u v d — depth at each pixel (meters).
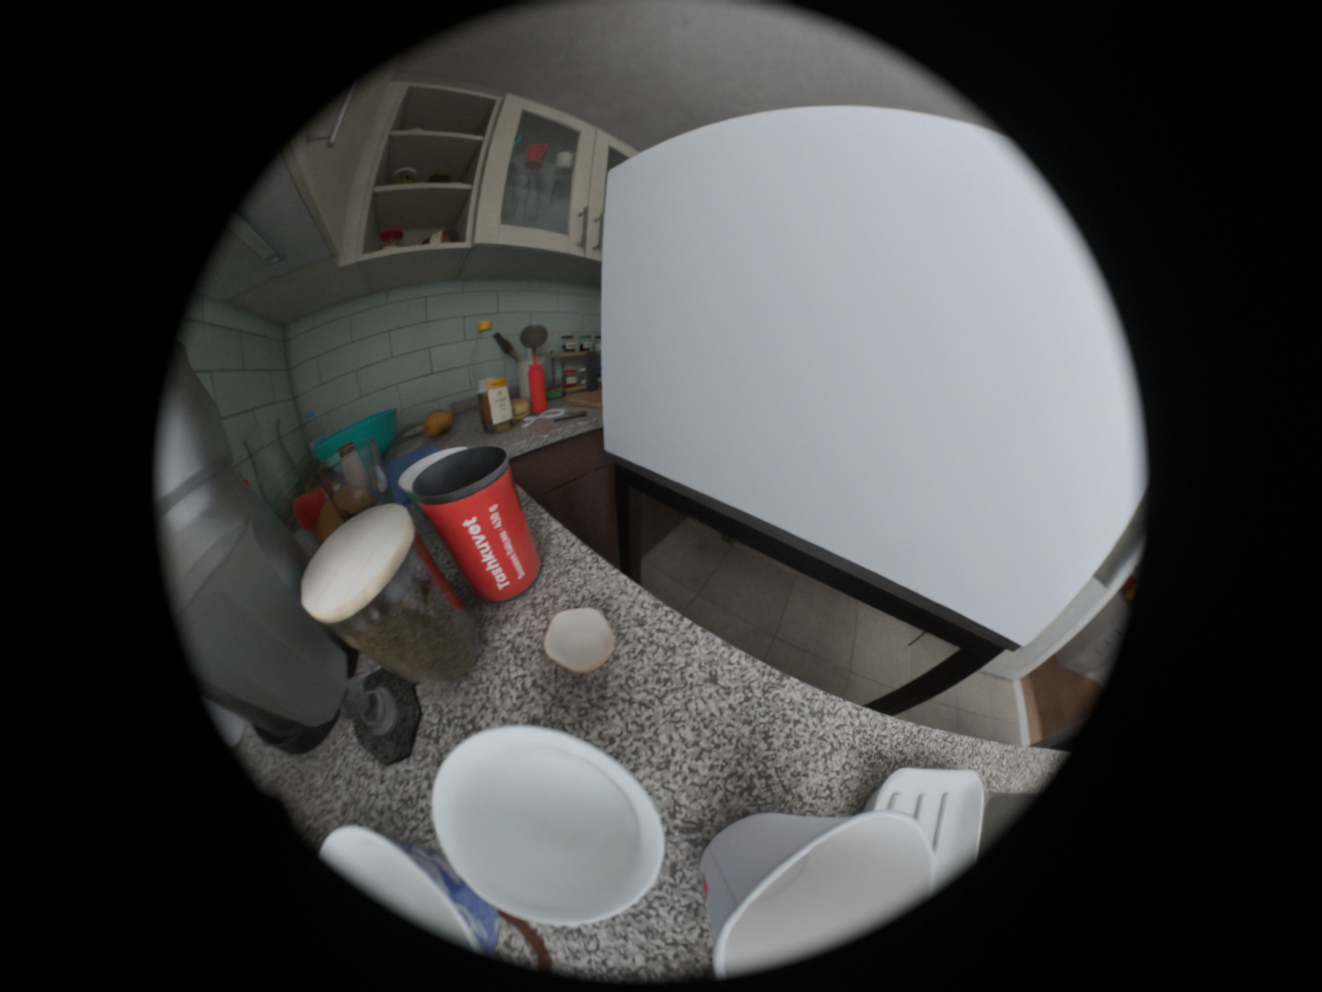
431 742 0.052
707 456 0.353
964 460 0.112
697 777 0.067
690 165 0.145
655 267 0.270
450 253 0.329
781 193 0.119
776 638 0.892
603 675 0.123
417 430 0.538
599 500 0.796
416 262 0.285
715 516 0.406
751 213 0.156
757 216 0.154
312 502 0.138
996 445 0.075
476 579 0.139
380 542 0.066
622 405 0.432
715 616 1.023
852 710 0.080
